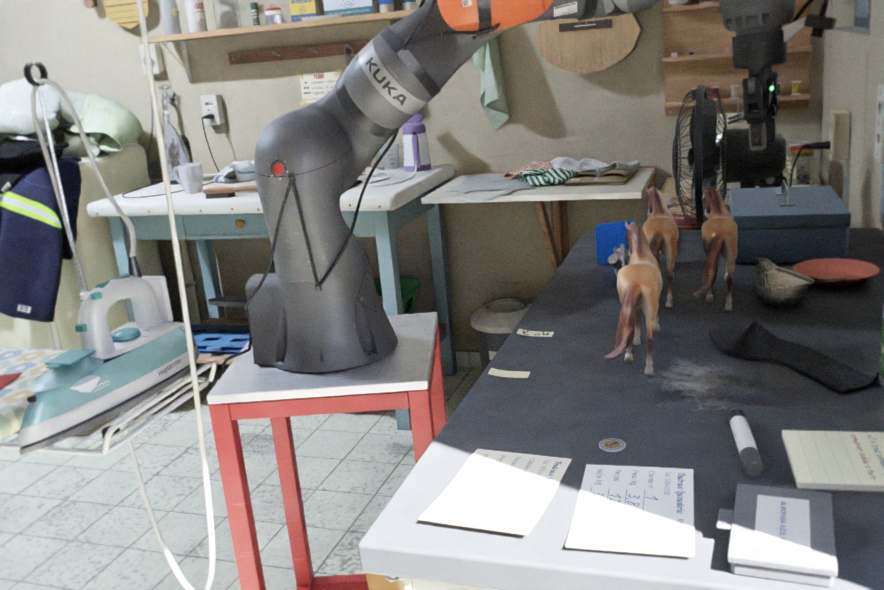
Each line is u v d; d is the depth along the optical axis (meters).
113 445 1.004
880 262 1.402
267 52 3.369
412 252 3.447
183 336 1.212
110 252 3.313
